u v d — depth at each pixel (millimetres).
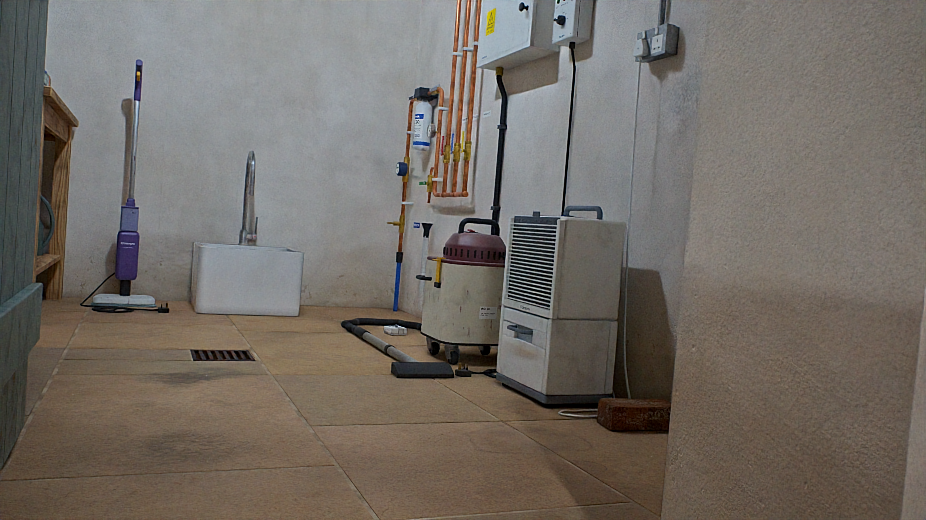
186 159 4023
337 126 4315
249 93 4122
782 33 904
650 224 2324
